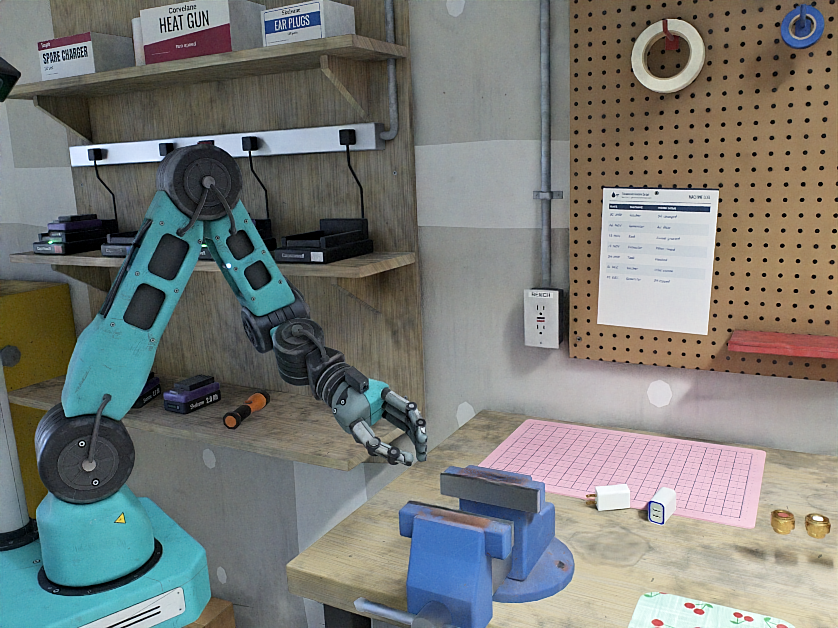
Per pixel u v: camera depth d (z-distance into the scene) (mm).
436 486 1197
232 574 2069
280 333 992
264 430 1536
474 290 1513
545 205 1381
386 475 1726
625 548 982
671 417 1370
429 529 776
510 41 1368
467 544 754
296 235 1484
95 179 1970
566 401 1466
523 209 1425
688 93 1217
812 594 859
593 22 1266
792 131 1155
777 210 1190
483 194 1459
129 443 930
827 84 1119
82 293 2129
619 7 1241
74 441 891
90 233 1848
